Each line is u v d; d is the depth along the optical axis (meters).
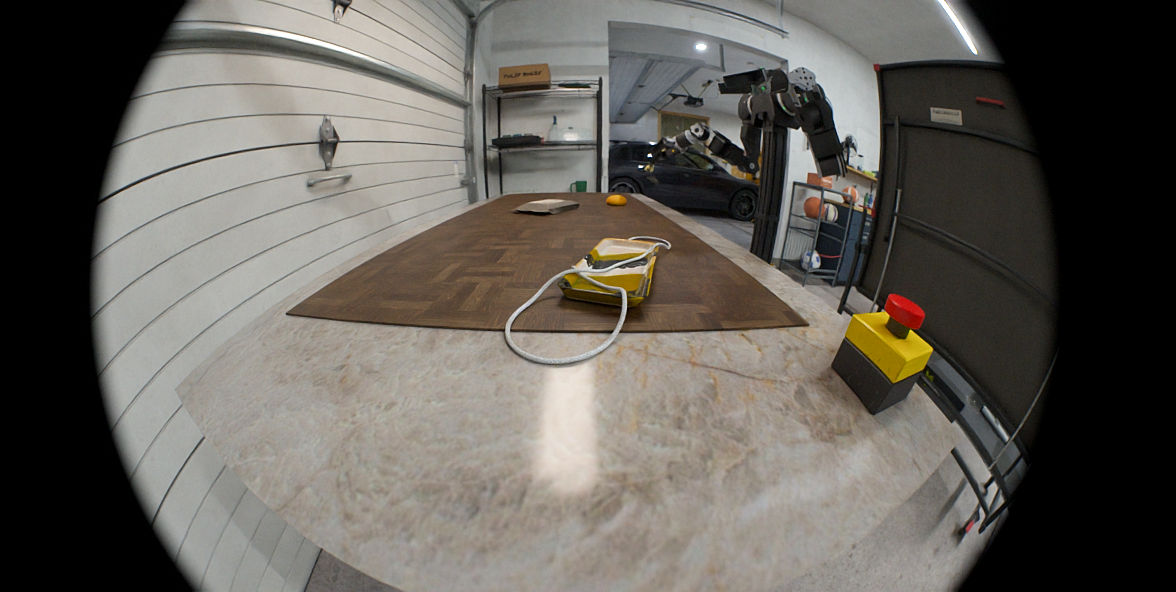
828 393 0.152
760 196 0.762
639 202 1.119
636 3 1.601
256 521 0.187
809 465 0.105
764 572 0.060
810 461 0.107
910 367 0.099
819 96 0.360
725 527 0.087
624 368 0.202
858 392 0.139
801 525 0.074
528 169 2.338
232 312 0.302
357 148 0.702
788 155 2.128
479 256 0.443
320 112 0.488
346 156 0.658
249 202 0.329
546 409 0.166
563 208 0.850
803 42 1.504
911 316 0.103
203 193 0.183
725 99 5.402
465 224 0.710
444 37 1.033
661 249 0.477
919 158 0.520
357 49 0.523
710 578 0.066
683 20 1.643
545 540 0.090
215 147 0.181
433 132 1.197
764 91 0.409
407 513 0.092
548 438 0.145
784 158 0.653
